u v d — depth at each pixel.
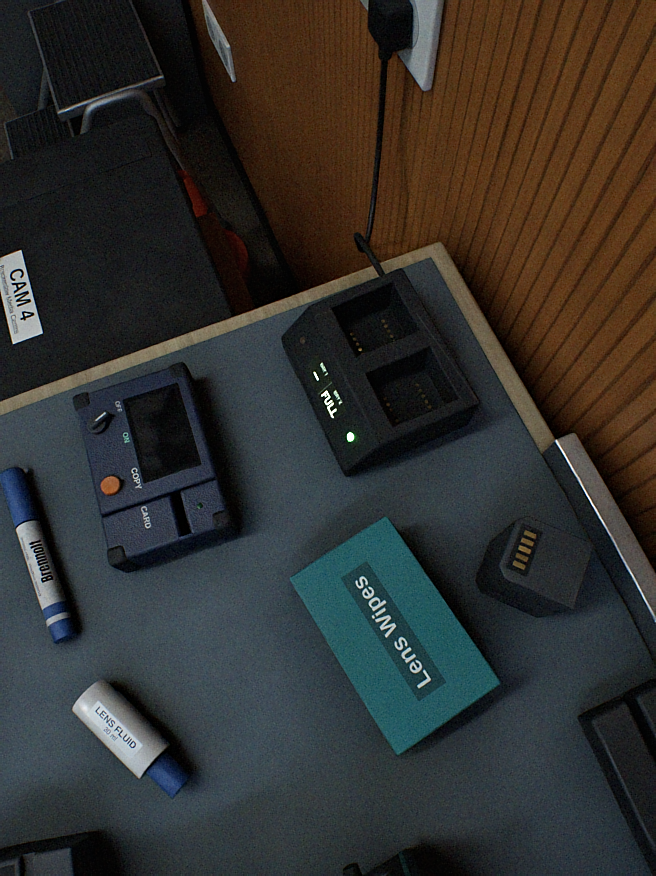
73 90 1.199
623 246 0.351
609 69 0.305
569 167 0.370
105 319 0.801
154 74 1.206
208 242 1.151
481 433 0.477
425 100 0.514
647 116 0.294
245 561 0.450
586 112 0.335
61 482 0.475
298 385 0.496
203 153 1.738
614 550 0.420
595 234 0.371
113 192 0.871
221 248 1.145
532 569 0.370
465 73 0.438
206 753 0.408
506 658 0.422
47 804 0.399
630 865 0.376
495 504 0.458
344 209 0.870
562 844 0.381
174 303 0.806
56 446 0.486
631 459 0.424
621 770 0.372
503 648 0.424
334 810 0.394
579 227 0.384
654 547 0.436
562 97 0.349
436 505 0.459
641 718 0.389
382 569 0.395
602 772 0.395
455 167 0.510
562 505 0.456
